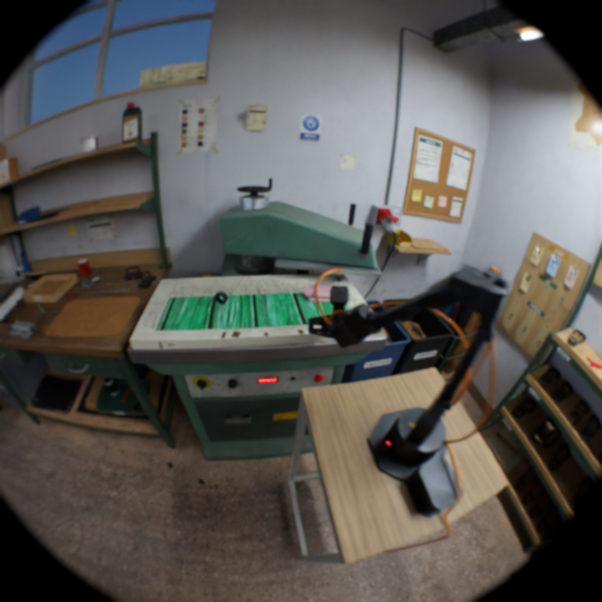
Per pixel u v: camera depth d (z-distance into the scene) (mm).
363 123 1212
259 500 1024
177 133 1080
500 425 1220
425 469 396
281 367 856
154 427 1140
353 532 327
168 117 1020
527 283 1169
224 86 995
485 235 1540
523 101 857
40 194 990
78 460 938
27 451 792
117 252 1305
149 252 1354
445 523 307
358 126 1219
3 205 834
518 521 649
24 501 504
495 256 1463
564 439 717
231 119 1102
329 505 384
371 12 799
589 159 554
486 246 1542
